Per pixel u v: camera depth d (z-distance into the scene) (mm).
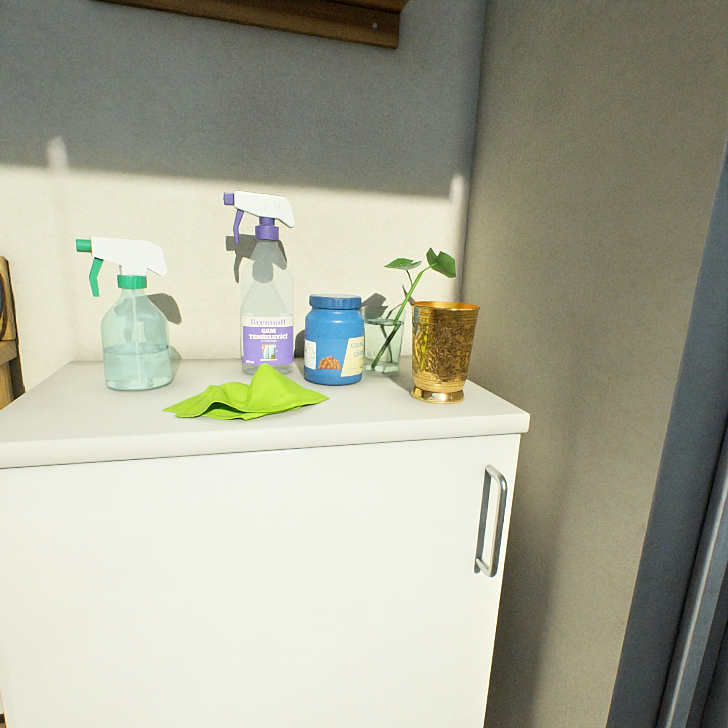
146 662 512
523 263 679
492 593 619
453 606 607
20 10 612
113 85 657
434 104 777
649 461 479
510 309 713
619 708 544
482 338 795
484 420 546
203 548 498
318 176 756
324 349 629
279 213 648
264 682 558
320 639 564
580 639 582
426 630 604
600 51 530
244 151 719
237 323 777
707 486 494
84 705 504
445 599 600
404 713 628
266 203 640
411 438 526
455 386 584
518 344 695
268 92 709
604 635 543
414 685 621
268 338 669
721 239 422
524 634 697
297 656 562
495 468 560
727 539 489
